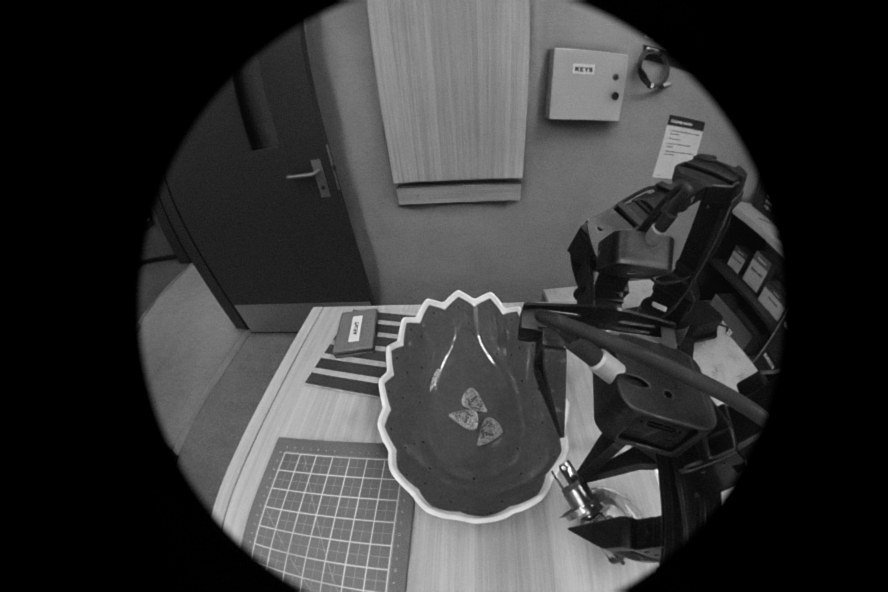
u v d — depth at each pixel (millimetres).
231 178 1192
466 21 890
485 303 471
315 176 1201
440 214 1474
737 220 1381
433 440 381
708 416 105
